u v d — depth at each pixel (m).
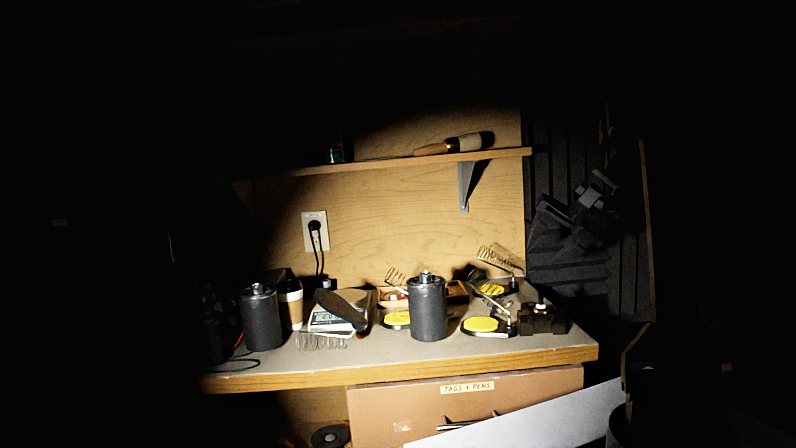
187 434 1.113
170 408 1.282
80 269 1.223
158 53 0.930
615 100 0.480
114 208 1.193
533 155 1.170
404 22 0.915
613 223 1.188
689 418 0.380
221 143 1.165
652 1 1.095
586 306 1.230
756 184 1.161
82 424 1.144
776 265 1.219
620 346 1.263
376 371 0.785
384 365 0.783
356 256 1.221
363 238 1.213
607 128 0.496
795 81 1.112
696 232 1.186
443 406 0.815
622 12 1.096
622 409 0.448
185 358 0.876
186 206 1.194
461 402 0.814
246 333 0.859
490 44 1.126
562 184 1.165
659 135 0.438
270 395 1.275
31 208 1.067
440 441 0.557
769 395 1.286
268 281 1.051
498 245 1.219
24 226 1.199
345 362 0.804
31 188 0.999
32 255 1.214
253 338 0.854
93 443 1.098
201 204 1.193
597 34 1.088
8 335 1.009
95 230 1.203
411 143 1.169
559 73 1.113
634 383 0.394
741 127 1.137
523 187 1.203
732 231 1.199
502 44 1.126
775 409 1.267
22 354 0.896
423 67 1.136
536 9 1.105
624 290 1.234
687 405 0.378
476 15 0.913
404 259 1.224
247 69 1.133
